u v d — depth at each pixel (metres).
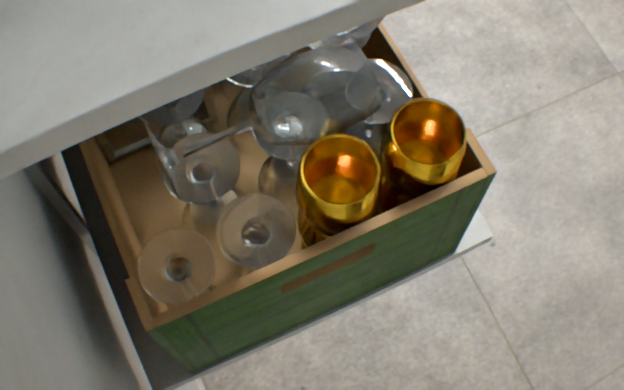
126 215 0.757
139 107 0.280
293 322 0.727
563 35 1.794
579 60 1.767
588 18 1.816
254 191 0.796
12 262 0.463
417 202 0.580
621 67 1.760
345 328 1.530
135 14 0.283
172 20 0.281
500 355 1.503
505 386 1.479
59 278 0.593
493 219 1.614
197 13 0.282
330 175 0.629
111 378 0.618
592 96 1.728
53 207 0.707
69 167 0.816
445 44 1.782
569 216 1.614
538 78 1.746
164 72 0.272
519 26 1.803
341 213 0.555
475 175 0.588
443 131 0.618
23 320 0.429
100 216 0.794
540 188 1.639
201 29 0.279
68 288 0.612
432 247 0.713
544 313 1.534
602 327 1.519
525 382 1.481
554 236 1.597
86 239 0.809
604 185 1.641
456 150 0.613
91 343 0.604
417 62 1.763
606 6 1.833
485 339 1.516
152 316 0.550
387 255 0.661
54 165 0.826
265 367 1.502
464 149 0.570
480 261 1.579
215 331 0.629
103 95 0.269
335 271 0.630
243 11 0.282
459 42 1.784
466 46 1.780
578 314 1.531
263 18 0.280
